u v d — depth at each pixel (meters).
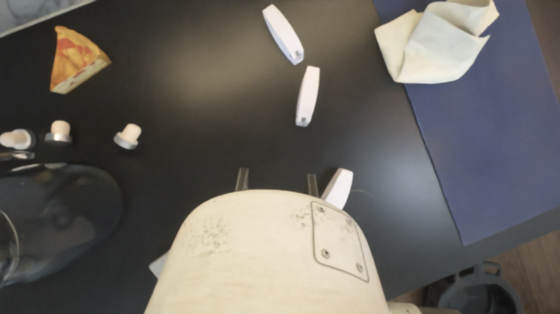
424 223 0.415
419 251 0.417
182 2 0.382
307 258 0.068
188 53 0.386
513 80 0.405
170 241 0.400
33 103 0.380
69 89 0.378
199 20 0.384
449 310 0.083
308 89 0.368
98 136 0.387
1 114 0.379
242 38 0.388
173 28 0.383
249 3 0.386
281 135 0.398
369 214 0.411
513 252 1.404
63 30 0.347
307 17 0.390
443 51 0.357
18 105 0.380
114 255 0.397
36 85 0.379
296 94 0.396
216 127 0.393
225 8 0.385
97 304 0.400
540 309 1.428
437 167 0.407
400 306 0.081
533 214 0.418
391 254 0.416
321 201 0.091
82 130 0.385
